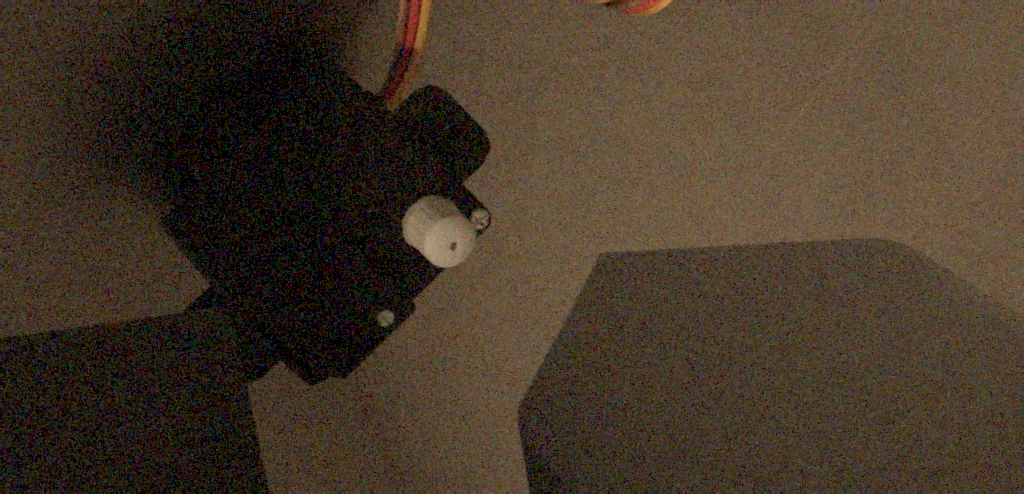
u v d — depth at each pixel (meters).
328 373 0.236
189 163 0.253
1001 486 0.109
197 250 0.242
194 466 0.127
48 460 0.121
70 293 0.251
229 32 0.250
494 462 0.281
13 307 0.249
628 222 0.280
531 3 0.265
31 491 0.118
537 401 0.122
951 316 0.130
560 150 0.272
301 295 0.230
